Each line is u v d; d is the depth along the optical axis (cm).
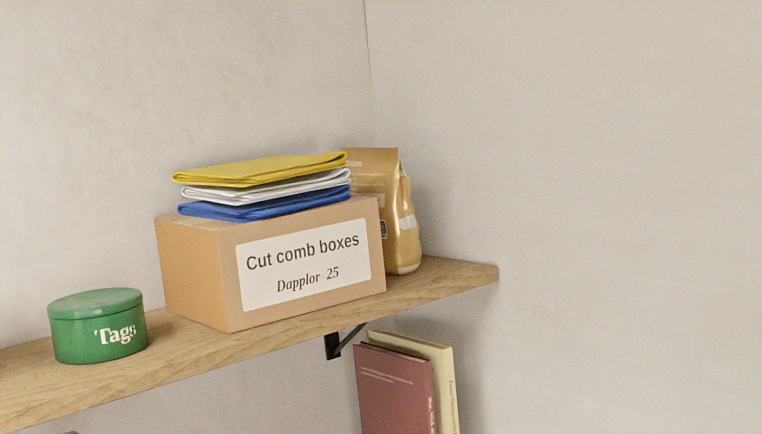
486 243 131.6
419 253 130.2
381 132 144.6
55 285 116.9
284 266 112.5
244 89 131.0
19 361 106.7
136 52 121.1
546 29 116.8
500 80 124.1
